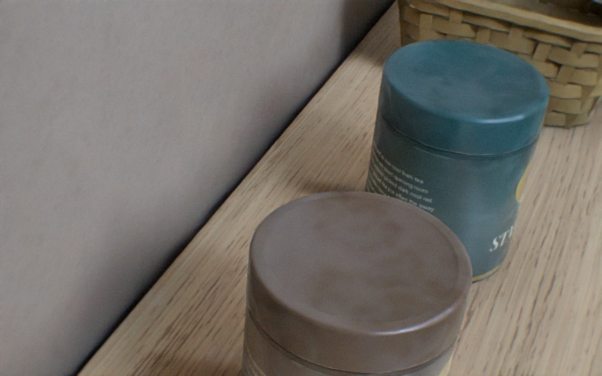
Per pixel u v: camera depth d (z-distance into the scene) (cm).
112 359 45.0
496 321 49.4
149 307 48.1
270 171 58.7
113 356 45.2
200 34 47.8
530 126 46.5
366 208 38.7
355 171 59.5
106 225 44.2
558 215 57.5
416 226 38.0
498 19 61.6
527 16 60.3
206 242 52.6
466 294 35.0
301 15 61.5
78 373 46.0
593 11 81.1
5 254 36.8
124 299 48.5
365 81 69.0
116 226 45.2
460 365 46.6
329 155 60.7
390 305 34.1
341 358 33.6
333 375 34.2
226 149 55.8
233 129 56.0
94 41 38.4
